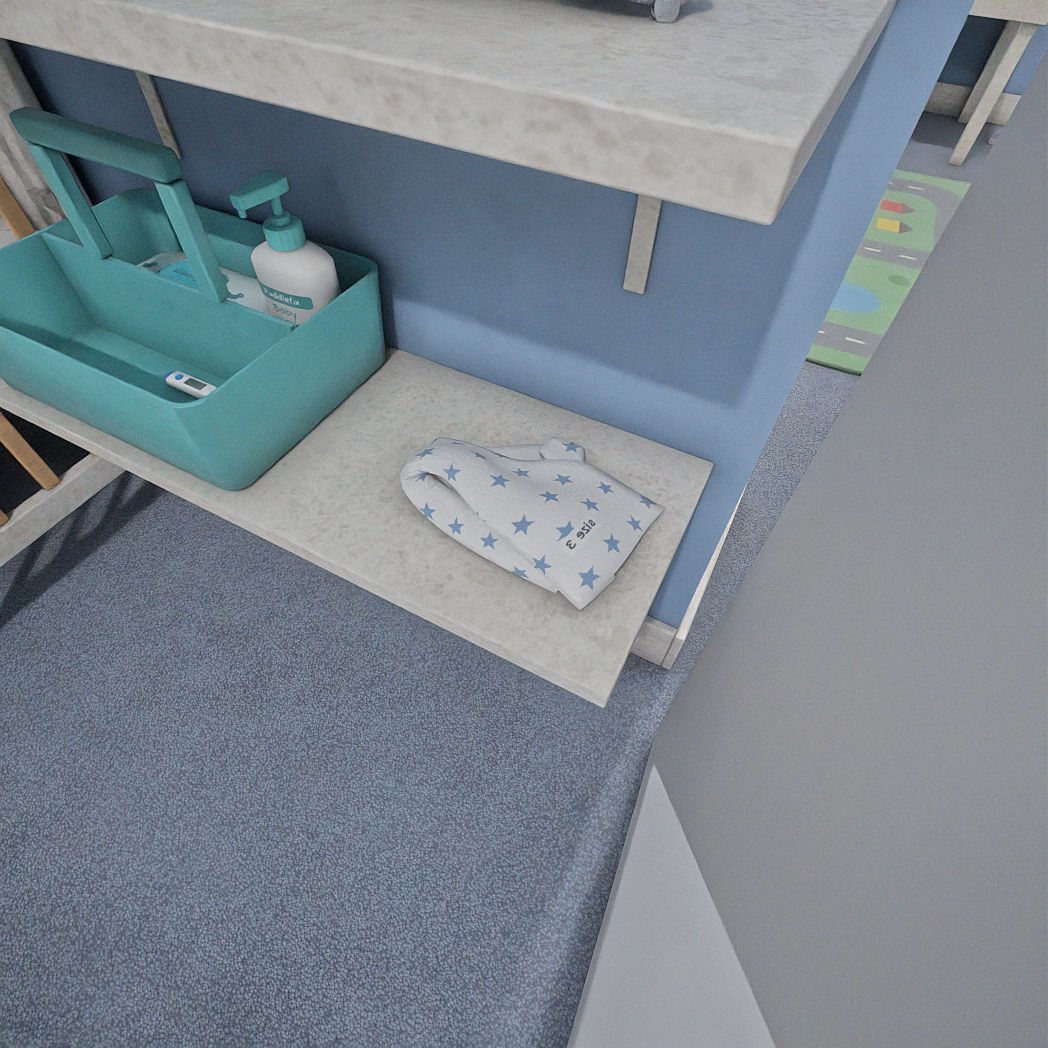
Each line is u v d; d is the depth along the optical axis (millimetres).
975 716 128
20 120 483
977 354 190
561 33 205
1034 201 187
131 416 513
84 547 988
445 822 747
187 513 1037
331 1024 626
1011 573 133
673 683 867
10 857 712
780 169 157
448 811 755
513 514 486
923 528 186
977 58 2196
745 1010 195
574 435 603
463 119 187
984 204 232
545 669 451
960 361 202
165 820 741
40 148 501
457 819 749
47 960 653
